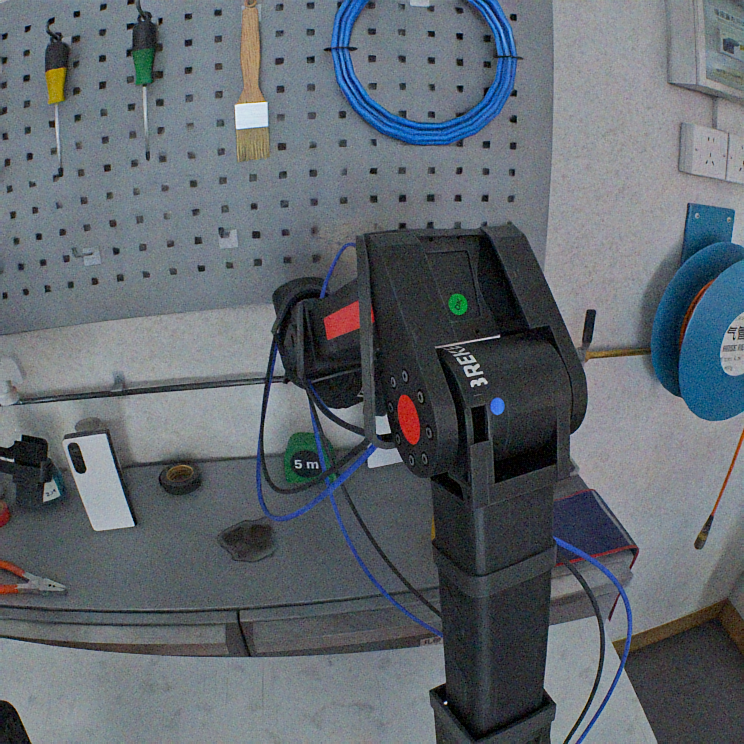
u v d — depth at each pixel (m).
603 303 0.842
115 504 0.674
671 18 0.606
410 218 0.711
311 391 0.426
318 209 0.686
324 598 0.602
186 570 0.633
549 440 0.260
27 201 0.600
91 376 0.755
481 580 0.258
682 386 0.769
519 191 0.714
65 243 0.639
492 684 0.279
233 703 0.462
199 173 0.636
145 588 0.600
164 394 0.790
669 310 0.794
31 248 0.630
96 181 0.611
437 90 0.633
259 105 0.581
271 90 0.602
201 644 0.543
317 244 0.707
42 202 0.606
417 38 0.596
